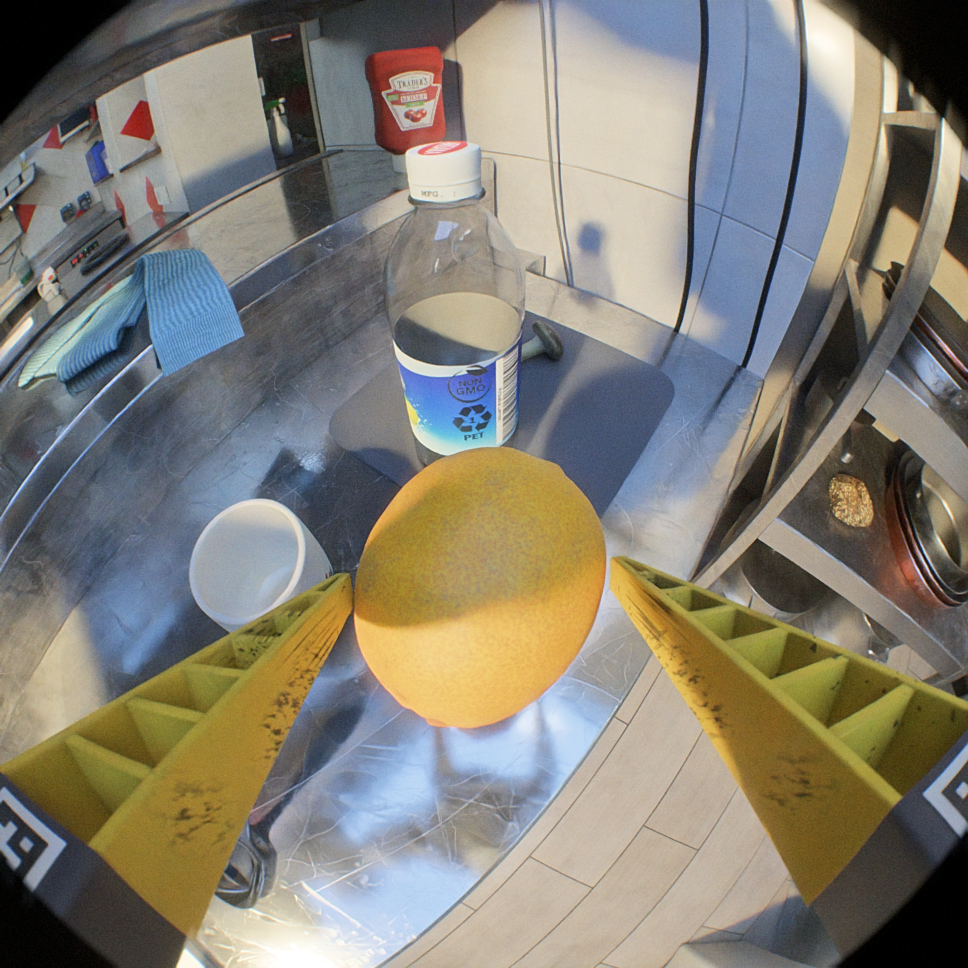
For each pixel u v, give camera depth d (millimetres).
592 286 515
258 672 68
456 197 156
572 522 119
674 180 339
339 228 338
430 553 111
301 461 341
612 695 237
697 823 787
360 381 388
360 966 133
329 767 217
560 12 228
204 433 339
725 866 689
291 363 387
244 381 351
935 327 255
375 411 362
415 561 111
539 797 206
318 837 190
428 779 214
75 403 227
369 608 118
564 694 240
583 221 449
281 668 77
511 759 220
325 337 405
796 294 338
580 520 122
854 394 377
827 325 644
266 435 359
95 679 234
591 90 303
